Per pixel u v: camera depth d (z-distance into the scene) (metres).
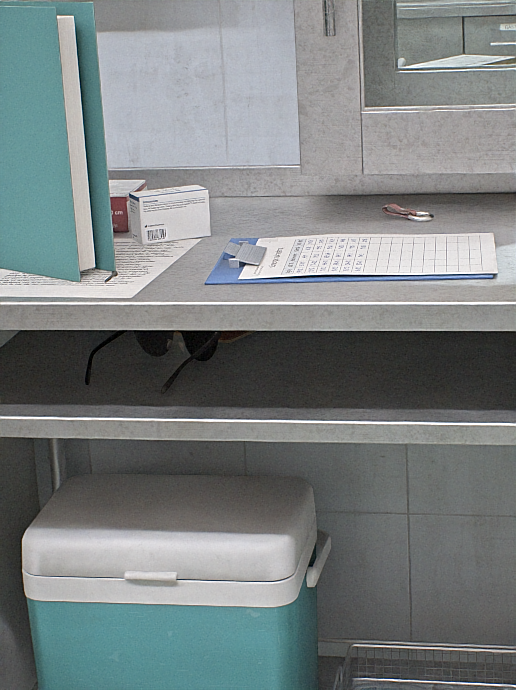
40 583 2.097
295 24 2.104
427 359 2.050
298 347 2.131
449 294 1.736
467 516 2.419
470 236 1.986
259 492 2.204
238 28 2.270
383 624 2.497
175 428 1.878
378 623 2.498
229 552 2.041
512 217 2.096
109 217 1.889
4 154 1.899
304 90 2.127
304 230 2.084
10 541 2.414
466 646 2.395
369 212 2.173
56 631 2.116
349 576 2.484
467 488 2.406
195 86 2.306
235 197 2.323
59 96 1.809
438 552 2.445
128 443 2.488
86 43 1.841
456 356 2.056
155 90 2.318
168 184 2.339
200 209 2.064
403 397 1.907
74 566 2.082
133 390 1.987
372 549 2.463
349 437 1.841
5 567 2.393
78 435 1.904
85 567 2.080
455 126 2.104
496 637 2.468
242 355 2.109
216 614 2.068
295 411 1.878
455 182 2.260
